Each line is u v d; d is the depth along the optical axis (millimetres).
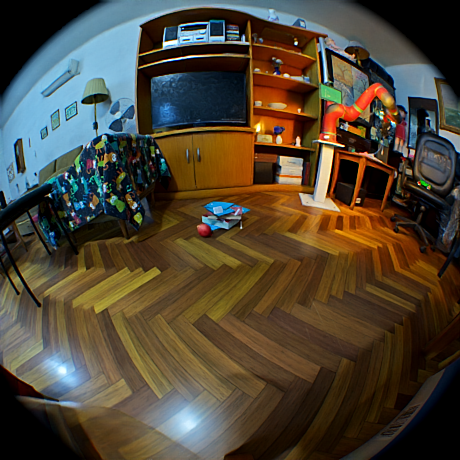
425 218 878
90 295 450
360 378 201
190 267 627
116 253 697
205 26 499
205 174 1304
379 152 1028
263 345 353
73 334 289
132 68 864
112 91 981
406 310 314
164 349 335
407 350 187
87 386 168
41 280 437
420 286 374
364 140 1229
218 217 858
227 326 409
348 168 1452
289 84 1050
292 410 187
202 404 216
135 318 407
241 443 126
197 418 183
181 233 861
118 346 312
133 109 1032
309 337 355
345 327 354
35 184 1130
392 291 416
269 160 1411
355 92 886
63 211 572
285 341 356
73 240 753
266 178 1511
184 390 243
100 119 1155
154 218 1050
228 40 667
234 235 836
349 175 1501
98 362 247
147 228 923
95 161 482
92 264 609
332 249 707
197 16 383
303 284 532
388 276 492
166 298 489
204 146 1166
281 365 298
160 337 365
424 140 440
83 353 250
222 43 661
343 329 351
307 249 716
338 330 352
